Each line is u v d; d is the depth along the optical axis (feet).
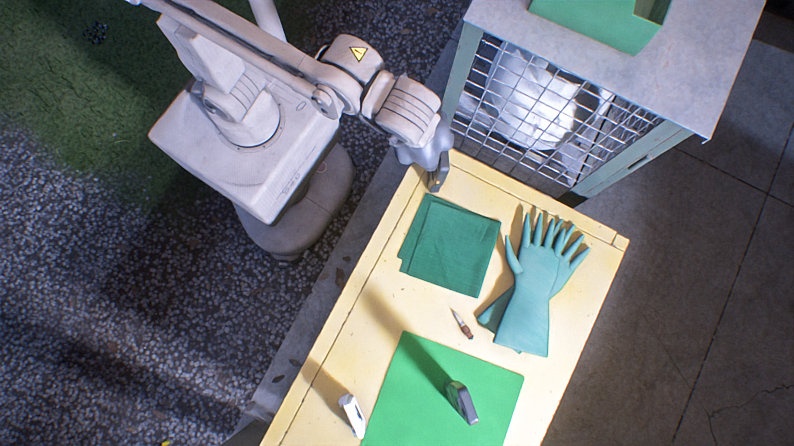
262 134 3.953
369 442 3.701
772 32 7.675
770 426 6.601
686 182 7.197
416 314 3.888
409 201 4.052
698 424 6.588
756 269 6.986
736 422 6.602
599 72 2.812
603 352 6.735
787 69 7.565
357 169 6.704
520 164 4.919
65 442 6.381
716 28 2.880
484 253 3.964
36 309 6.683
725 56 2.849
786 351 6.786
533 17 2.866
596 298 3.939
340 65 2.240
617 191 7.150
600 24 2.714
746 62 7.569
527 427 3.752
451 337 3.862
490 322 3.823
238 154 4.096
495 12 2.866
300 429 3.716
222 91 3.331
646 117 7.367
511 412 3.761
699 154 7.280
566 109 3.928
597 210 7.092
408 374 3.796
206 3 2.293
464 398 3.129
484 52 5.130
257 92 3.586
